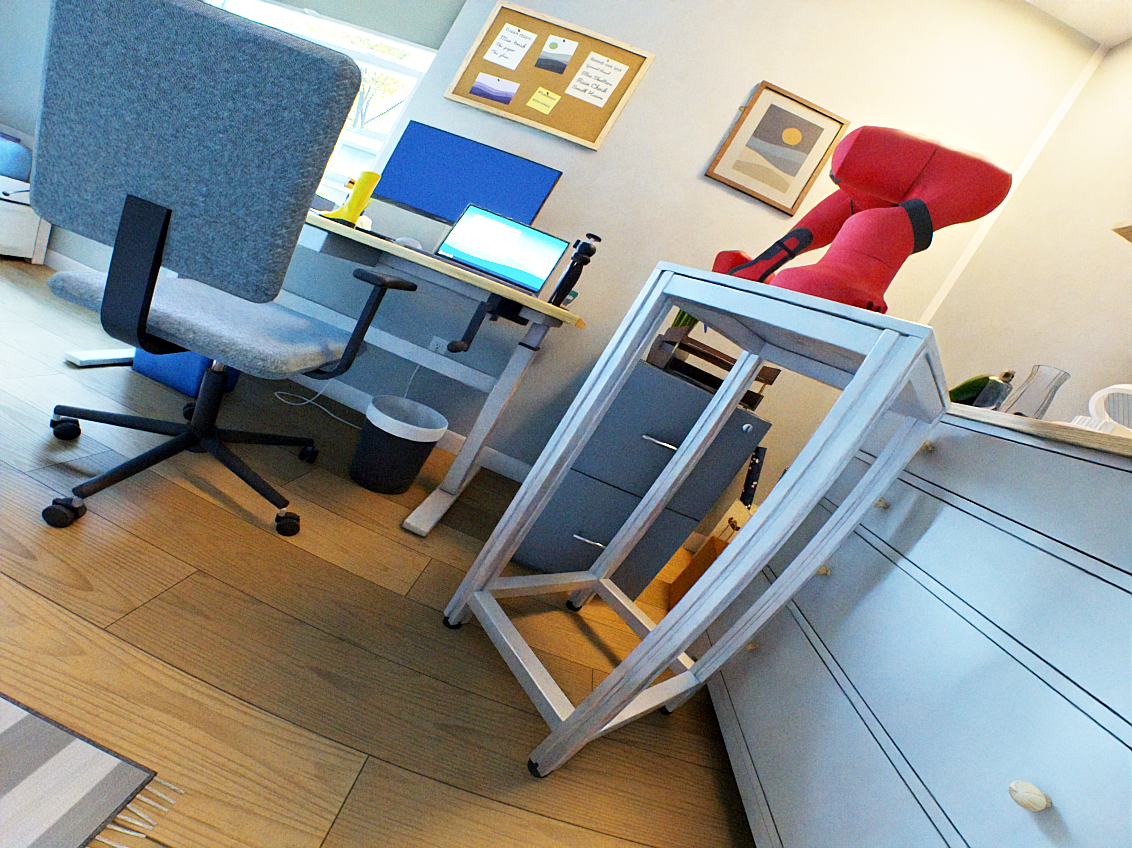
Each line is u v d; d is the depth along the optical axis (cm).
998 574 47.9
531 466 174.2
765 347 85.8
